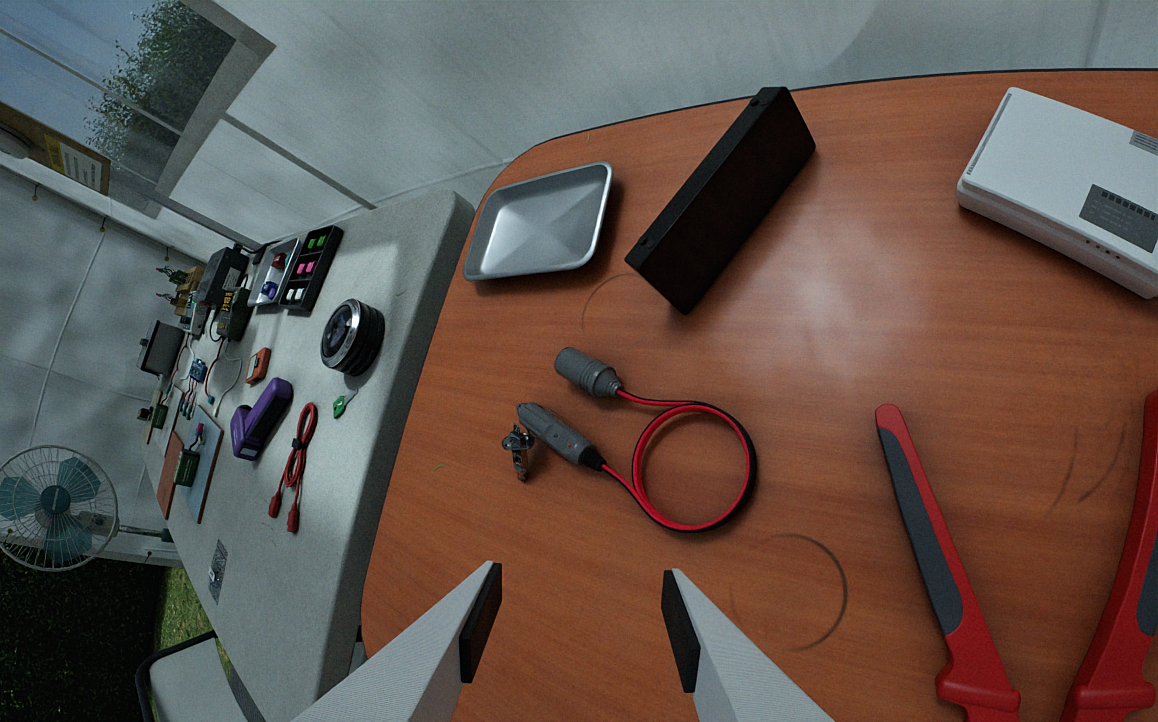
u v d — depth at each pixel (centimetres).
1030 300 20.8
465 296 47.9
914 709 17.9
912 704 18.1
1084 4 18.9
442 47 42.3
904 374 23.9
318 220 97.0
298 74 49.0
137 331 149.1
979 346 21.9
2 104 45.5
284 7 38.4
